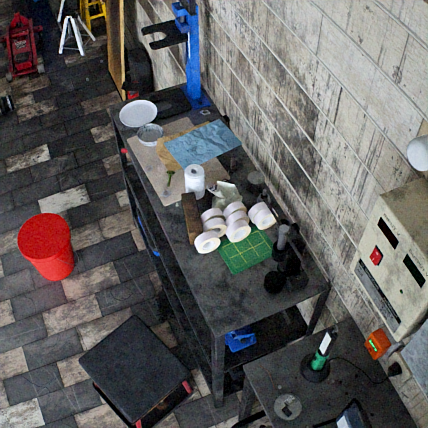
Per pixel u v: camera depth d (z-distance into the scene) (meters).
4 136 3.330
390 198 1.050
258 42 1.651
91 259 2.787
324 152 1.498
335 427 1.469
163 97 2.223
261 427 1.951
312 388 1.544
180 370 2.007
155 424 2.161
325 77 1.341
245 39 1.739
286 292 1.704
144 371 2.001
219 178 1.976
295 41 1.420
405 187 1.067
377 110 1.173
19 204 2.999
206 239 1.727
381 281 1.159
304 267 1.759
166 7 2.489
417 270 1.001
